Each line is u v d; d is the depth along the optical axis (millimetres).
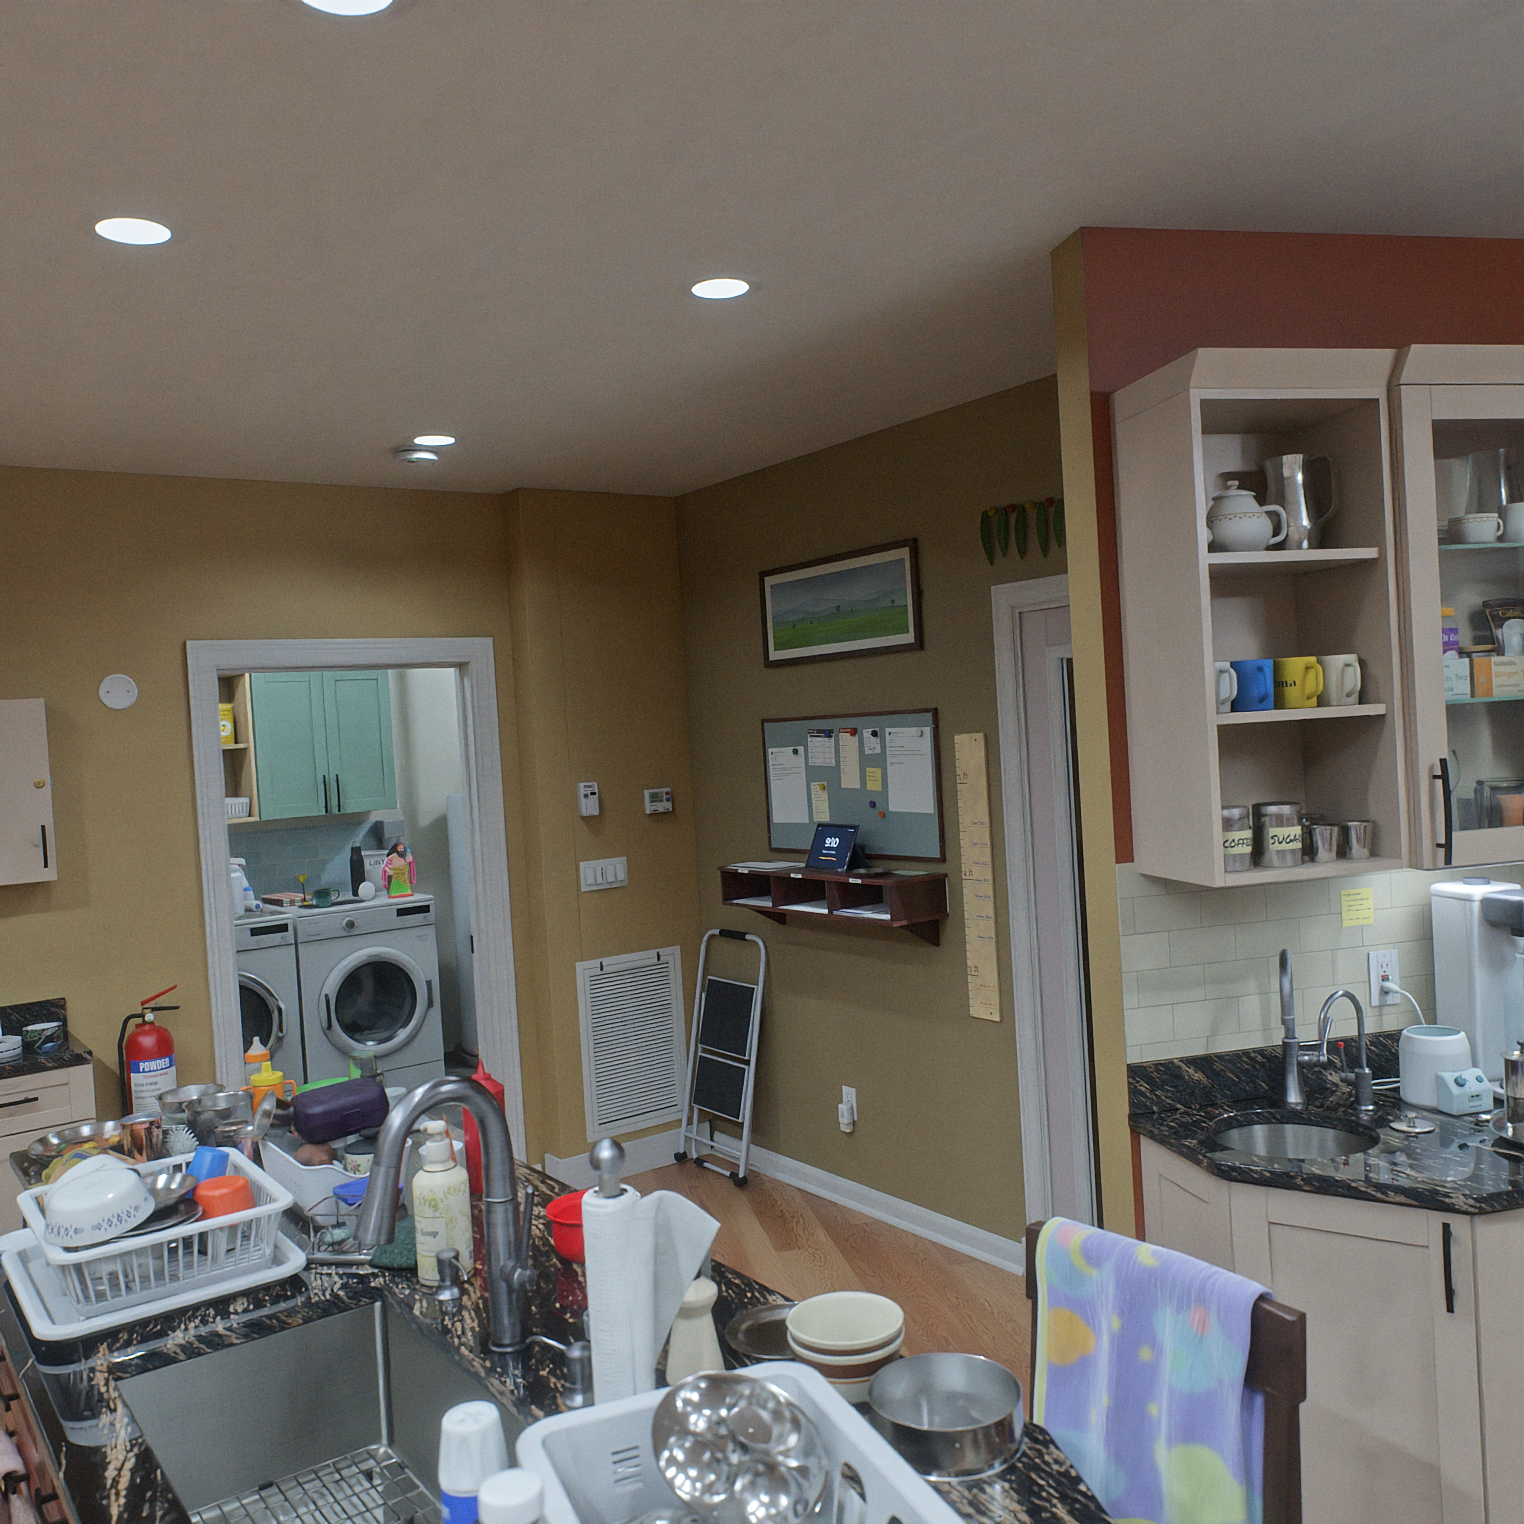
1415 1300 2271
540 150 2200
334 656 4821
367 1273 2135
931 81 2043
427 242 2572
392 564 4965
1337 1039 2826
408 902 6761
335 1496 1971
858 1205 4802
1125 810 2731
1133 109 2181
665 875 5462
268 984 6324
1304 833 2694
